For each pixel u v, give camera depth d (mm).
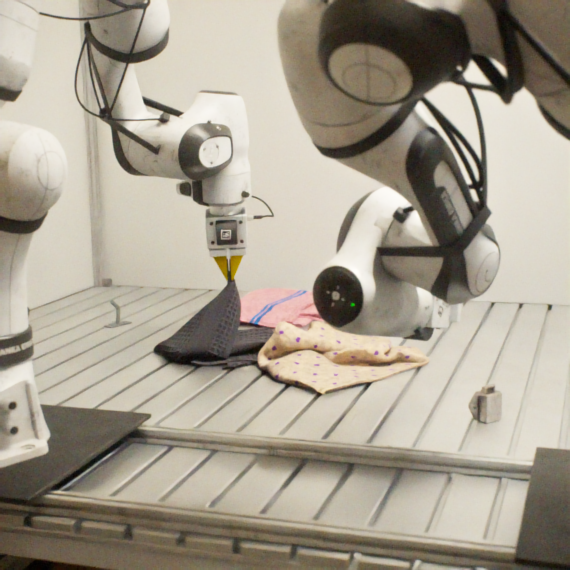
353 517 1014
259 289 2090
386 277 1135
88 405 1411
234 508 1042
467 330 1828
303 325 1877
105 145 2290
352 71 760
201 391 1485
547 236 2022
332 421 1321
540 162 1999
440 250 1042
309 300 1988
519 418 1356
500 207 2040
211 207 1602
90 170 2293
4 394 1122
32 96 2062
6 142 1048
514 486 1088
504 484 1125
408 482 1105
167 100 2223
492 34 763
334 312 1107
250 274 2238
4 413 1125
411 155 949
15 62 1111
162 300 2172
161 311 2045
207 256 2263
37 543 1043
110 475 1142
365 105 902
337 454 1172
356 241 1116
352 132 926
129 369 1600
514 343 1725
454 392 1442
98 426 1236
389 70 750
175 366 1613
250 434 1214
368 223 1120
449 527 986
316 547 947
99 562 1023
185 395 1451
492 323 1882
